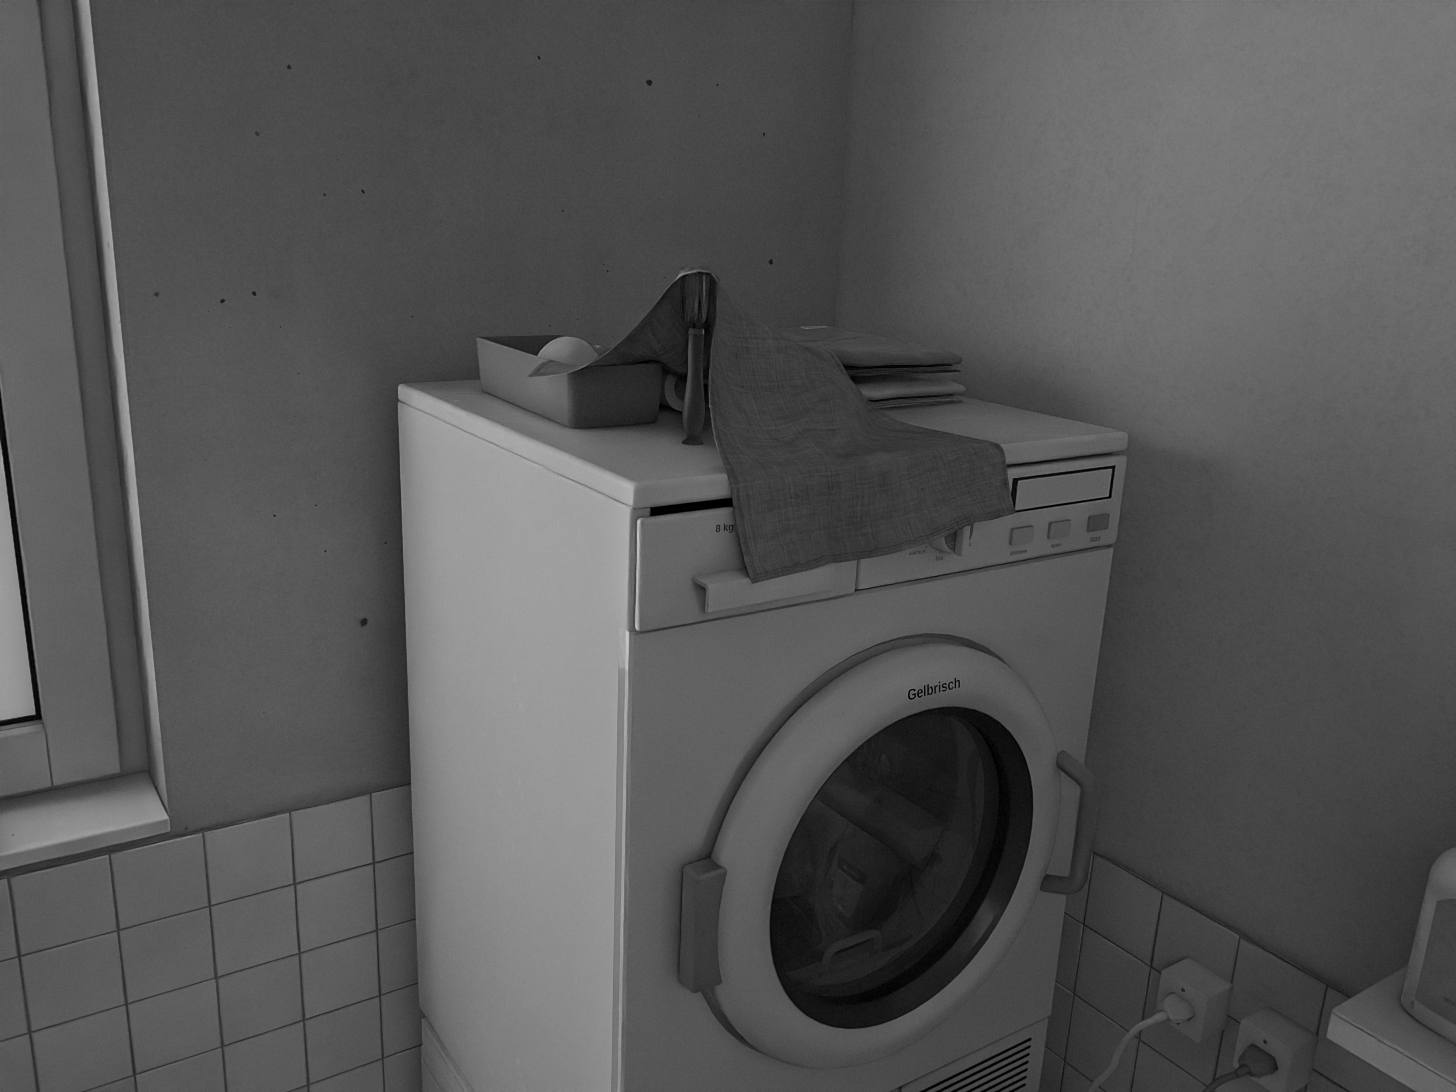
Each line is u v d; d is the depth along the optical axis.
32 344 1.316
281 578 1.431
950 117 1.546
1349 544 1.180
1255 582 1.269
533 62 1.441
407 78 1.366
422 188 1.406
